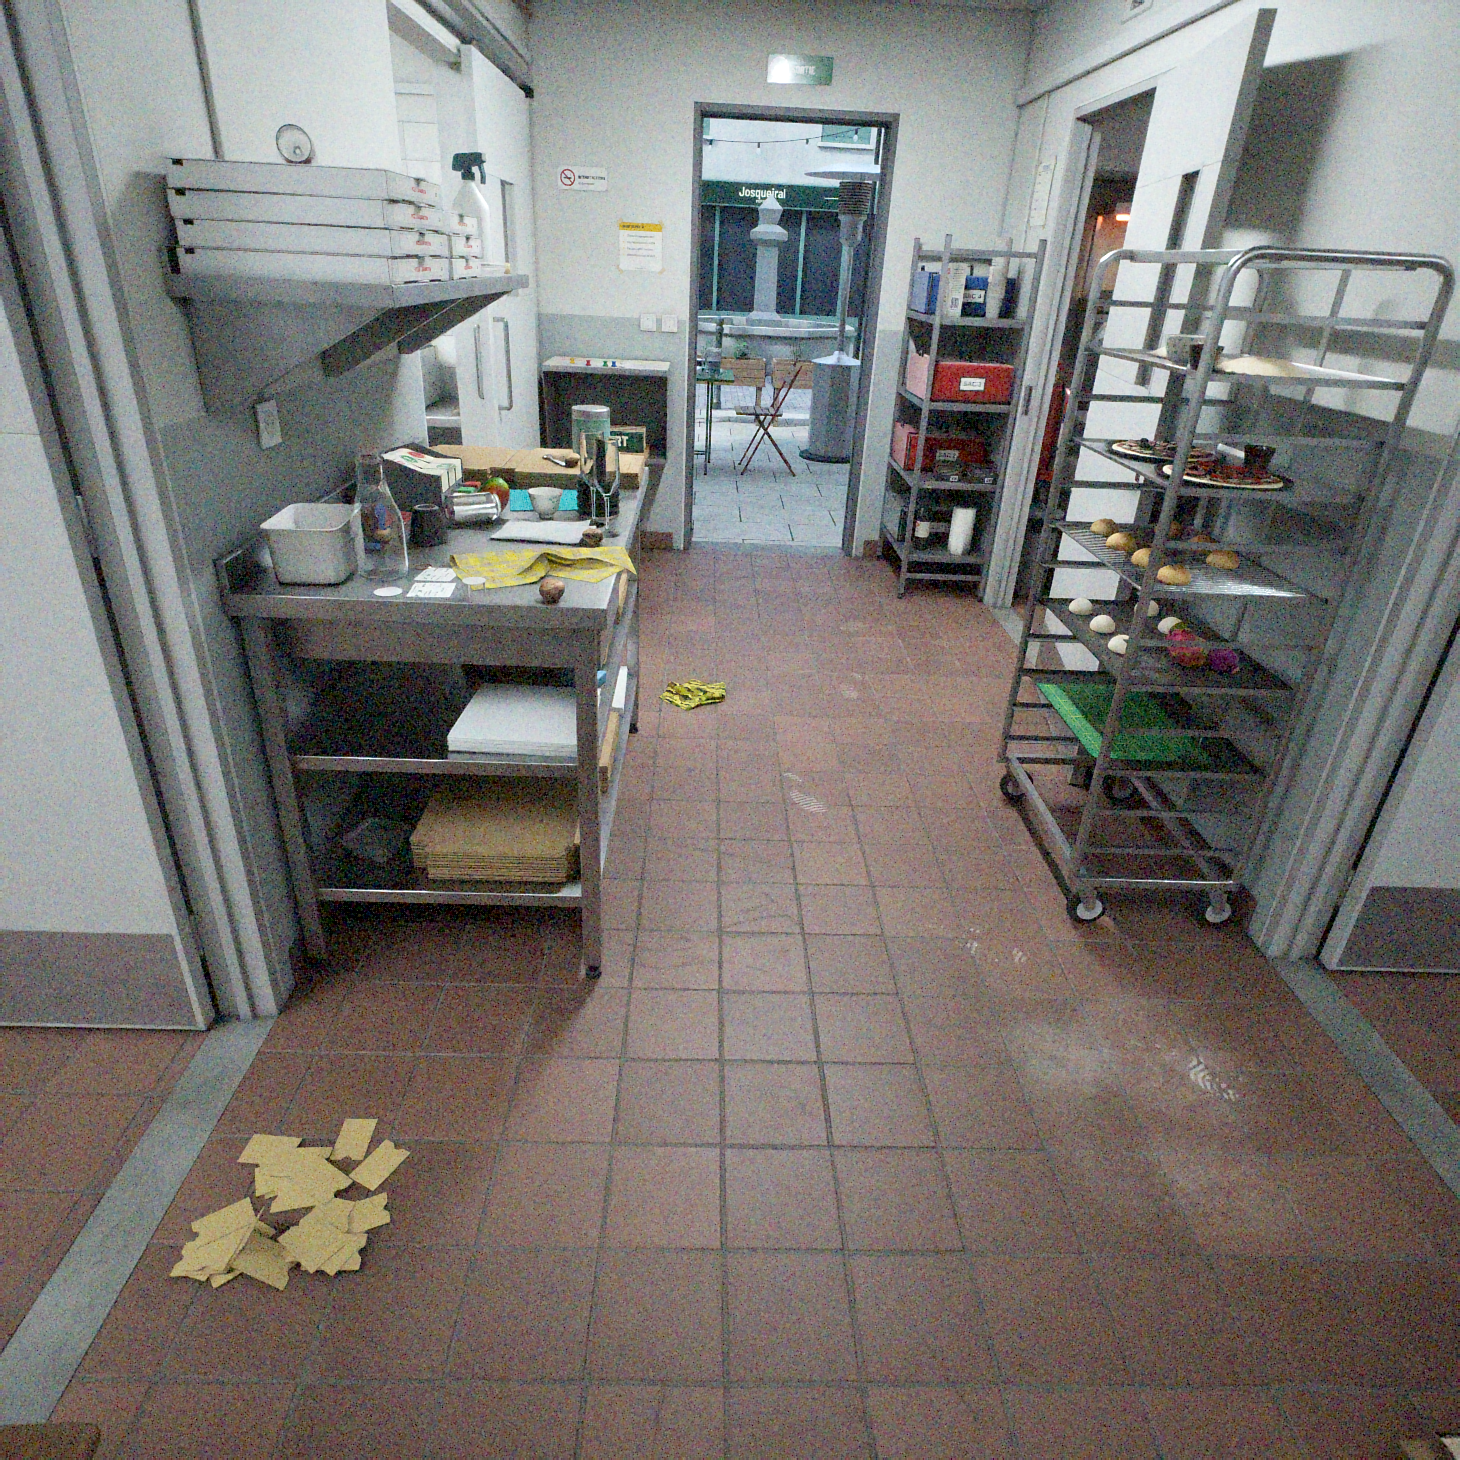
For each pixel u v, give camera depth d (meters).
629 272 4.630
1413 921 2.186
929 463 4.632
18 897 1.758
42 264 1.325
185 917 1.824
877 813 2.818
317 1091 1.803
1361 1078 1.959
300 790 1.909
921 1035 2.009
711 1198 1.636
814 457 7.828
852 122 4.459
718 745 3.169
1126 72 3.243
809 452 7.920
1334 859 2.151
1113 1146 1.774
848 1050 1.960
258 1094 1.790
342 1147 1.691
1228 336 2.553
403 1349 1.389
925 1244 1.578
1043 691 2.607
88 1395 1.315
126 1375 1.341
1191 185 2.548
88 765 1.633
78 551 1.475
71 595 1.493
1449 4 1.819
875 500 5.166
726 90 4.296
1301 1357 1.440
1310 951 2.290
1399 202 1.934
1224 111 2.258
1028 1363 1.413
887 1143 1.756
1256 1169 1.742
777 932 2.296
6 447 1.388
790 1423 1.325
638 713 3.179
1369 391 2.003
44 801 1.664
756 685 3.630
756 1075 1.889
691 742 3.177
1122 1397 1.377
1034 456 4.288
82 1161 1.644
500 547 2.013
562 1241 1.553
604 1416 1.321
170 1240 1.523
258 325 1.545
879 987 2.136
